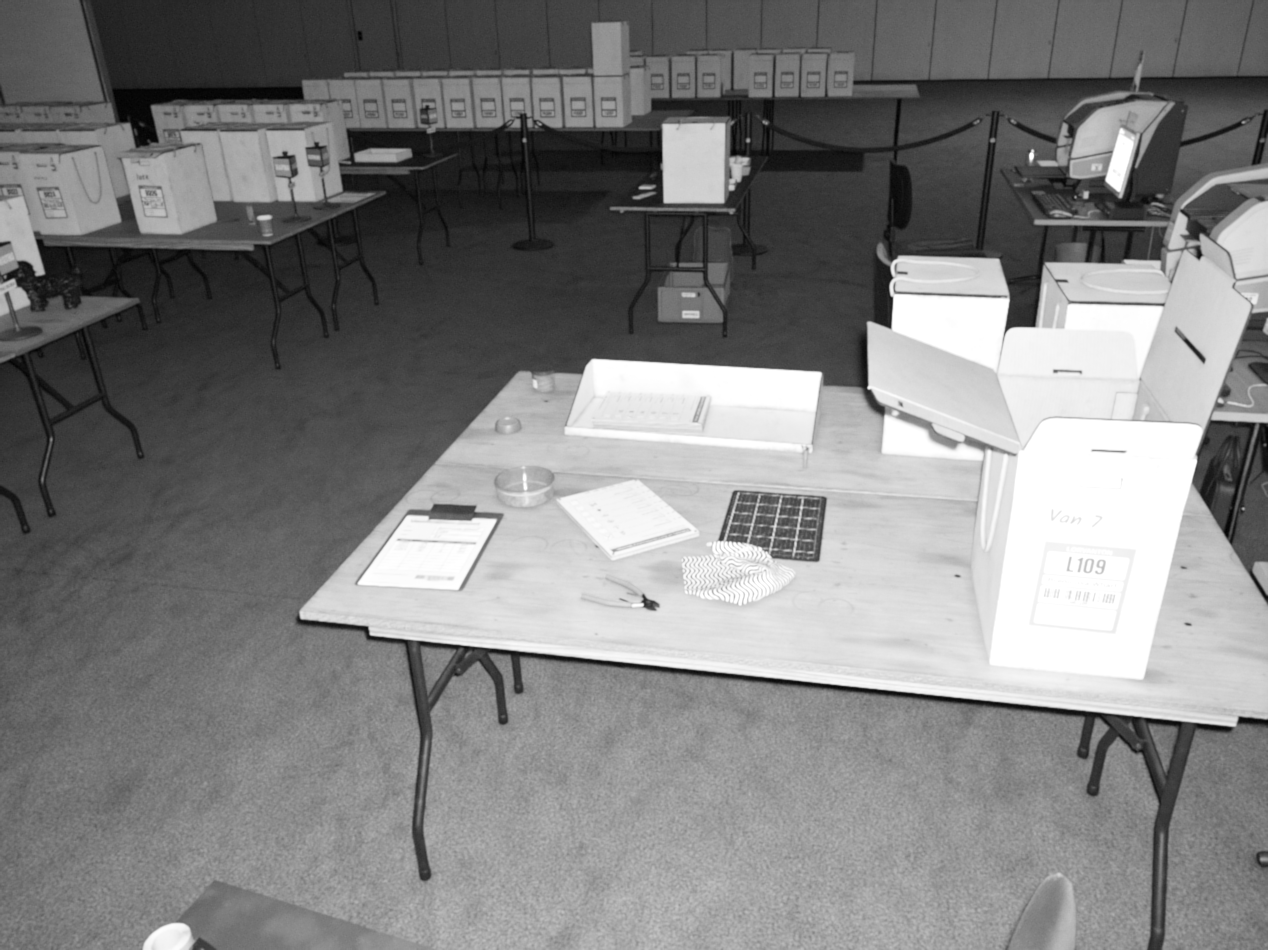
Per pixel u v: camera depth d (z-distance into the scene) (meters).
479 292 6.848
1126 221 4.999
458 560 2.124
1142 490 1.568
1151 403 1.749
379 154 7.447
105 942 2.199
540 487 2.418
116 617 3.359
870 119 14.655
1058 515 1.612
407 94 9.159
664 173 5.494
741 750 2.692
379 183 10.893
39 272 4.232
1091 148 5.410
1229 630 1.831
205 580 3.556
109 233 5.441
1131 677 1.715
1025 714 2.791
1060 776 2.572
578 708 2.868
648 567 2.086
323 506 4.046
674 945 2.152
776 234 8.167
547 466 2.540
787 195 9.639
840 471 2.467
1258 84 17.500
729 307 6.368
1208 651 1.776
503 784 2.602
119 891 2.324
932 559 2.083
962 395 1.679
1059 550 1.638
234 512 4.020
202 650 3.175
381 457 4.457
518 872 2.341
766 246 7.807
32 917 2.265
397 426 4.771
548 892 2.287
